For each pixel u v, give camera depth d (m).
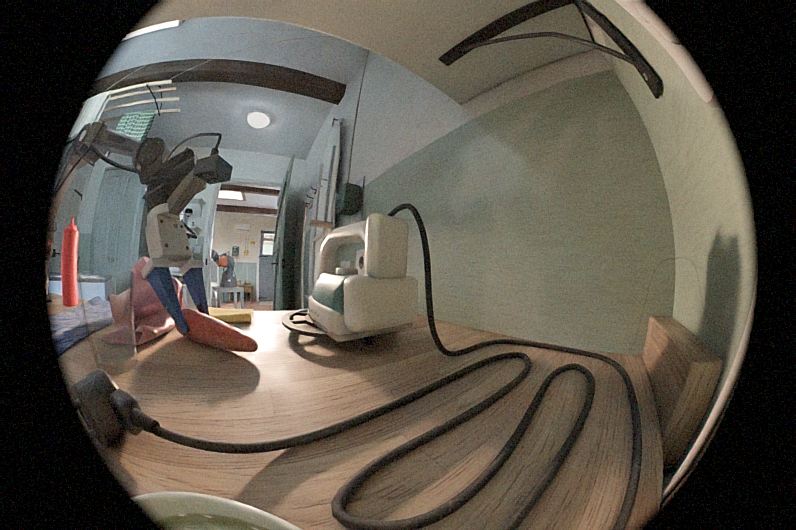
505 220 0.311
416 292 0.261
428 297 0.194
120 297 0.108
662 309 0.109
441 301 0.422
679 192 0.068
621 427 0.053
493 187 0.328
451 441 0.092
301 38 0.670
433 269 0.446
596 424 0.069
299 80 1.001
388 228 0.231
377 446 0.089
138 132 0.421
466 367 0.183
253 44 0.612
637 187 0.137
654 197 0.117
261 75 0.833
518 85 0.258
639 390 0.074
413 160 0.516
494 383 0.157
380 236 0.224
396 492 0.057
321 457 0.074
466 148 0.373
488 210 0.338
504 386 0.141
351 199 0.730
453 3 0.130
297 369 0.173
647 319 0.127
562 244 0.236
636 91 0.077
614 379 0.106
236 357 0.167
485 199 0.342
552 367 0.166
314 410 0.116
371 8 0.145
